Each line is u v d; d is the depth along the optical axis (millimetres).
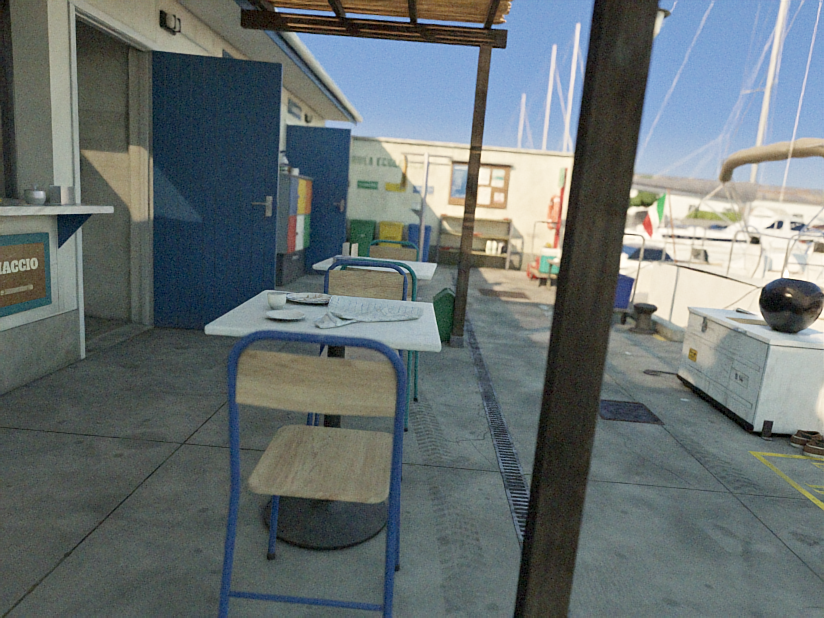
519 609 1177
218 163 4219
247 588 1612
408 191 10669
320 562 1753
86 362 3451
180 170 4209
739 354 3317
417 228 10267
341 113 9524
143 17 3904
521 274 10278
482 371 3942
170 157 4186
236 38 5308
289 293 2069
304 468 1391
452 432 2844
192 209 4269
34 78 3031
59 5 3052
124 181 4349
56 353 3258
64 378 3150
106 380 3173
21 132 3086
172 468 2255
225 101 4139
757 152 7680
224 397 3063
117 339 3993
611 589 1739
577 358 1034
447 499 2191
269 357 1173
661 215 8590
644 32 929
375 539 1895
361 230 10319
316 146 7770
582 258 1000
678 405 3563
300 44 5542
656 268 9337
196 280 4374
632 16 925
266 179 4267
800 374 3057
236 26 4914
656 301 9224
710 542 2041
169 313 4408
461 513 2100
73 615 1461
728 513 2262
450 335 4623
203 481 2176
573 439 1064
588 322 1021
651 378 4129
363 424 2852
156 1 4060
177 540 1803
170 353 3773
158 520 1901
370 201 10726
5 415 2614
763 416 3107
